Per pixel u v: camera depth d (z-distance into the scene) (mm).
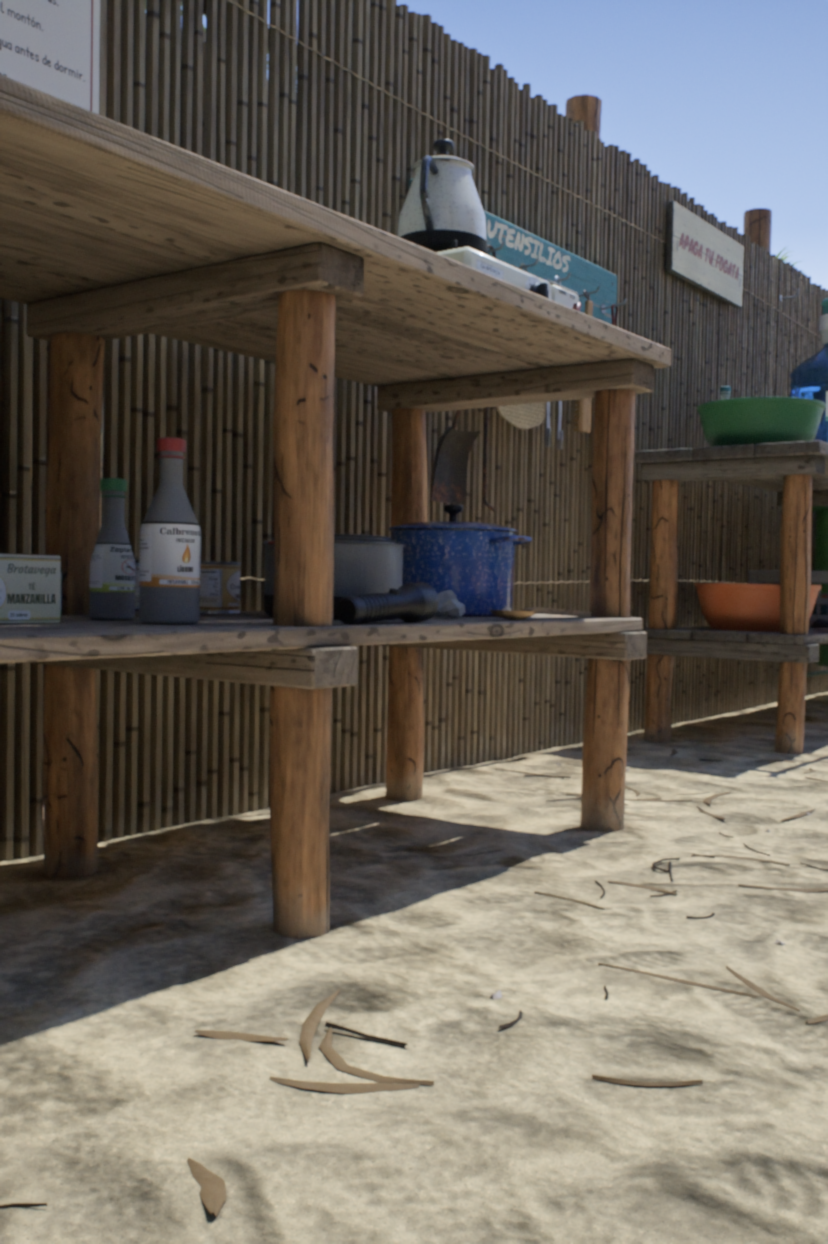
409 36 2400
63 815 1596
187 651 1171
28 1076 964
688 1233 753
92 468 1604
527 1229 757
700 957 1305
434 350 1886
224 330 1765
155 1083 956
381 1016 1119
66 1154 837
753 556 4050
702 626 3455
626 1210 780
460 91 2544
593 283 2994
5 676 1688
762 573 3532
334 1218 767
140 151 1062
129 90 1824
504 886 1610
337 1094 953
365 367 2048
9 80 952
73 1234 735
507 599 1909
